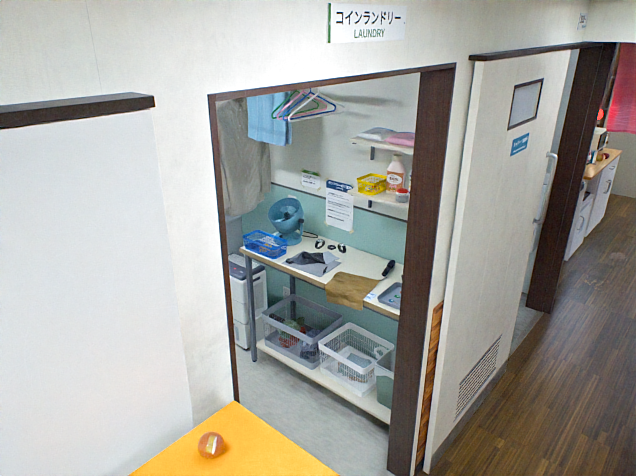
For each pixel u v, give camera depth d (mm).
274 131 2700
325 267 2703
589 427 2783
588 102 3209
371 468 2518
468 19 1619
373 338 2998
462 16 1582
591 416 2860
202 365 1092
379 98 2526
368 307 2435
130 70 784
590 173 4448
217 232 1019
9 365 704
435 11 1446
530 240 2791
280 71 1034
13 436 738
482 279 2302
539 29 2150
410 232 1949
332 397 2987
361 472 2495
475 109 1735
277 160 3170
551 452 2620
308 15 1053
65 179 693
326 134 2833
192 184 937
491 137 1903
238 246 3646
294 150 3041
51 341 743
